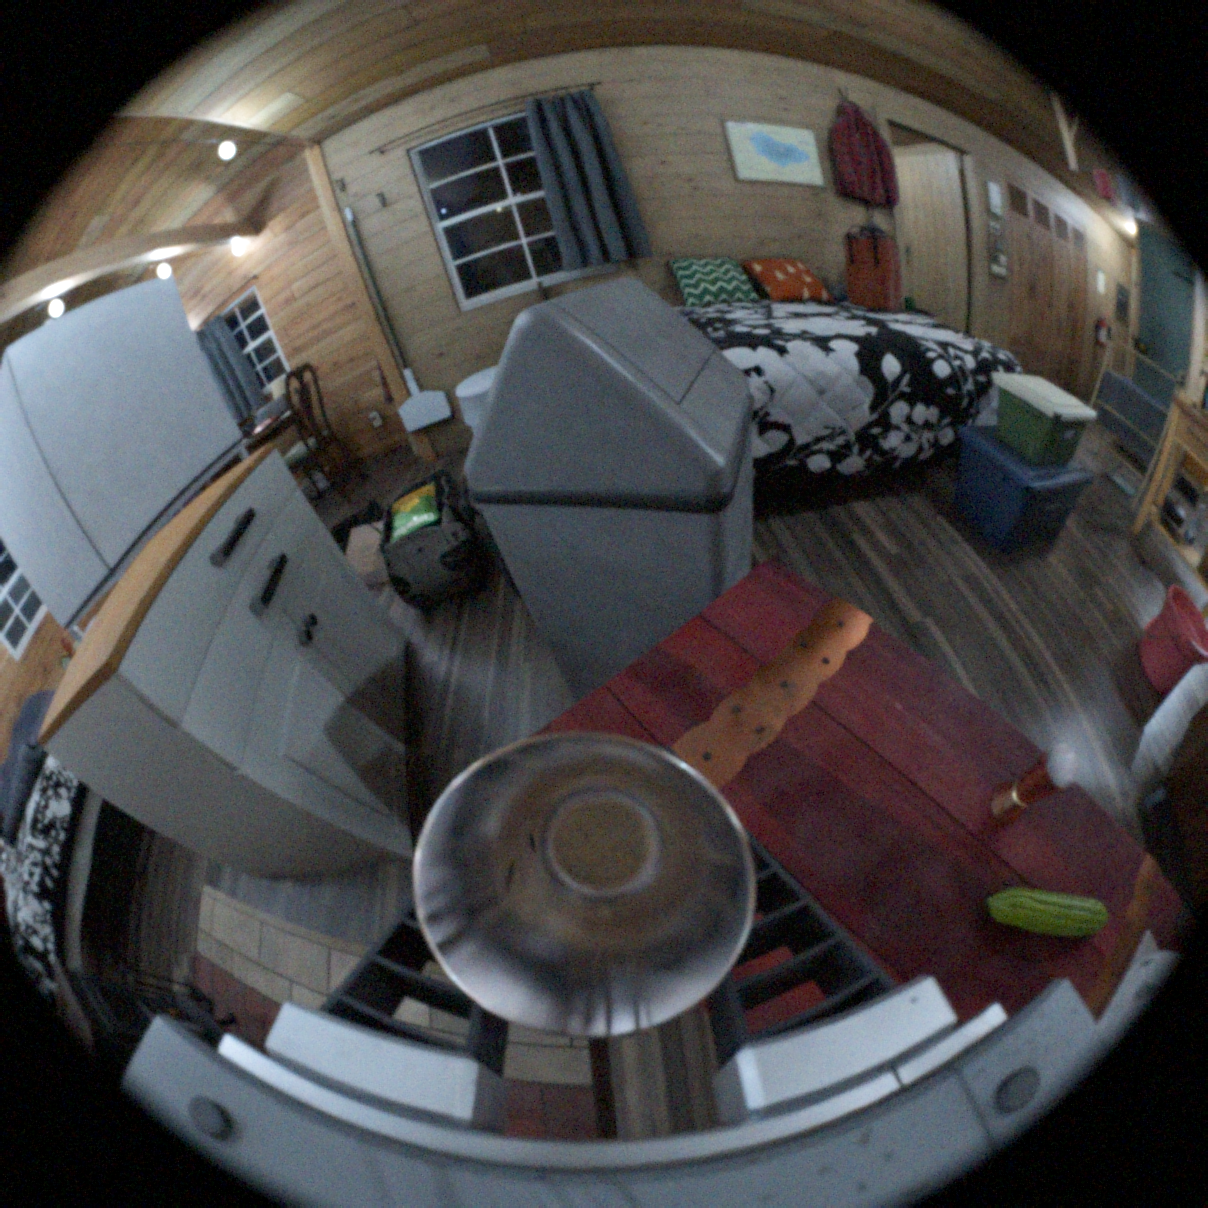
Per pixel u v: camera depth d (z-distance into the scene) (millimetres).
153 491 843
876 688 338
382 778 834
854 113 767
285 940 600
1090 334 1289
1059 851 148
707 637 432
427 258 1582
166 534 601
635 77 856
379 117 845
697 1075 362
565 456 471
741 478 562
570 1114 317
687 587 554
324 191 1099
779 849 267
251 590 610
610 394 390
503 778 54
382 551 1208
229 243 1158
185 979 405
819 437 1107
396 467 2609
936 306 2062
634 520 504
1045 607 780
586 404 408
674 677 407
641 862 86
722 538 482
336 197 1163
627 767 60
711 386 488
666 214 1519
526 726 997
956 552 1036
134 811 412
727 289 1610
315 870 744
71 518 486
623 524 516
